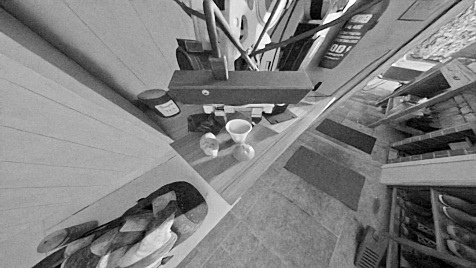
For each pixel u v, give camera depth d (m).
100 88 0.197
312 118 0.430
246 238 0.769
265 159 0.302
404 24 0.431
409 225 0.765
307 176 1.068
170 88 0.079
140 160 0.617
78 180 0.462
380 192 0.997
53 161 0.360
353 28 0.456
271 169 1.118
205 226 0.482
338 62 0.576
